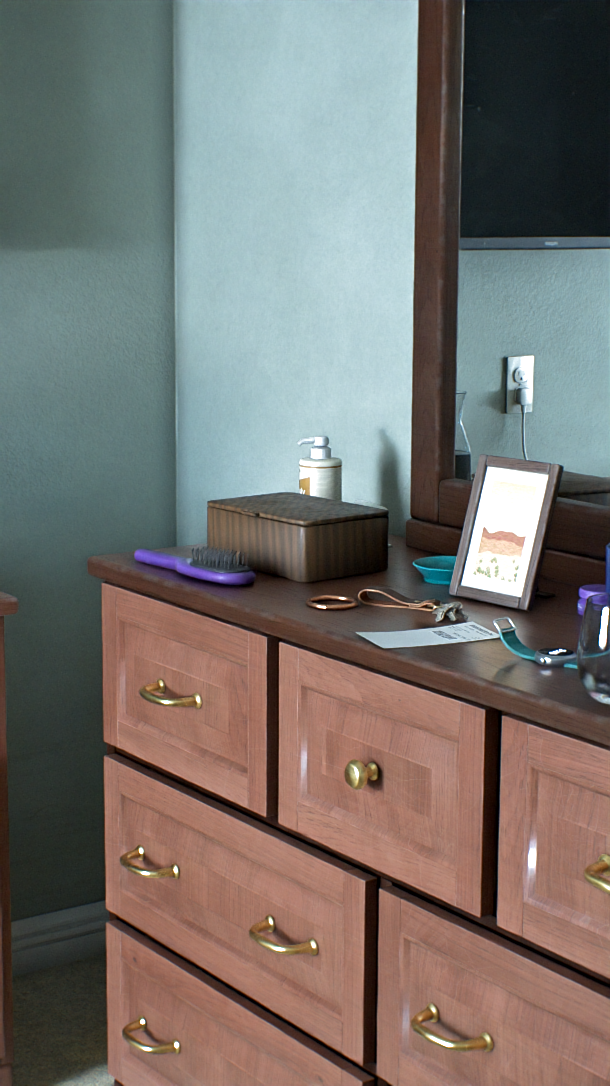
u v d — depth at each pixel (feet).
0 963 8.999
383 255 9.190
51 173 10.232
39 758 10.728
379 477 9.390
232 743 7.702
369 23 9.104
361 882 7.027
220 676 7.730
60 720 10.771
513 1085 6.423
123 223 10.533
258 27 9.869
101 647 10.857
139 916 8.470
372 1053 7.160
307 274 9.725
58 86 10.180
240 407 10.362
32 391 10.359
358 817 7.041
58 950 10.934
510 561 7.501
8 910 9.050
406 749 6.739
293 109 9.685
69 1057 9.761
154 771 8.639
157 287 10.721
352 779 6.827
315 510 8.177
